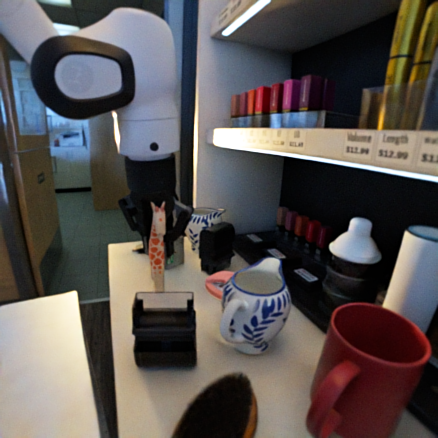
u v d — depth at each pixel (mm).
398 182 396
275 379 268
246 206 683
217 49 535
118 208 4039
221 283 438
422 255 223
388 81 221
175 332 251
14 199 1454
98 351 1343
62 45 243
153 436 205
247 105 487
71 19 3508
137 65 290
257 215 704
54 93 256
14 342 403
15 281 1523
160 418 221
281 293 279
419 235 225
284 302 276
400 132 187
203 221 535
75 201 4420
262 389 256
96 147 3649
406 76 214
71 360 381
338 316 240
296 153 311
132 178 366
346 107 476
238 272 317
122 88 281
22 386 330
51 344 408
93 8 3202
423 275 225
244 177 655
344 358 194
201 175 613
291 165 655
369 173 446
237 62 559
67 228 3135
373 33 403
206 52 529
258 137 386
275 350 310
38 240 1730
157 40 289
